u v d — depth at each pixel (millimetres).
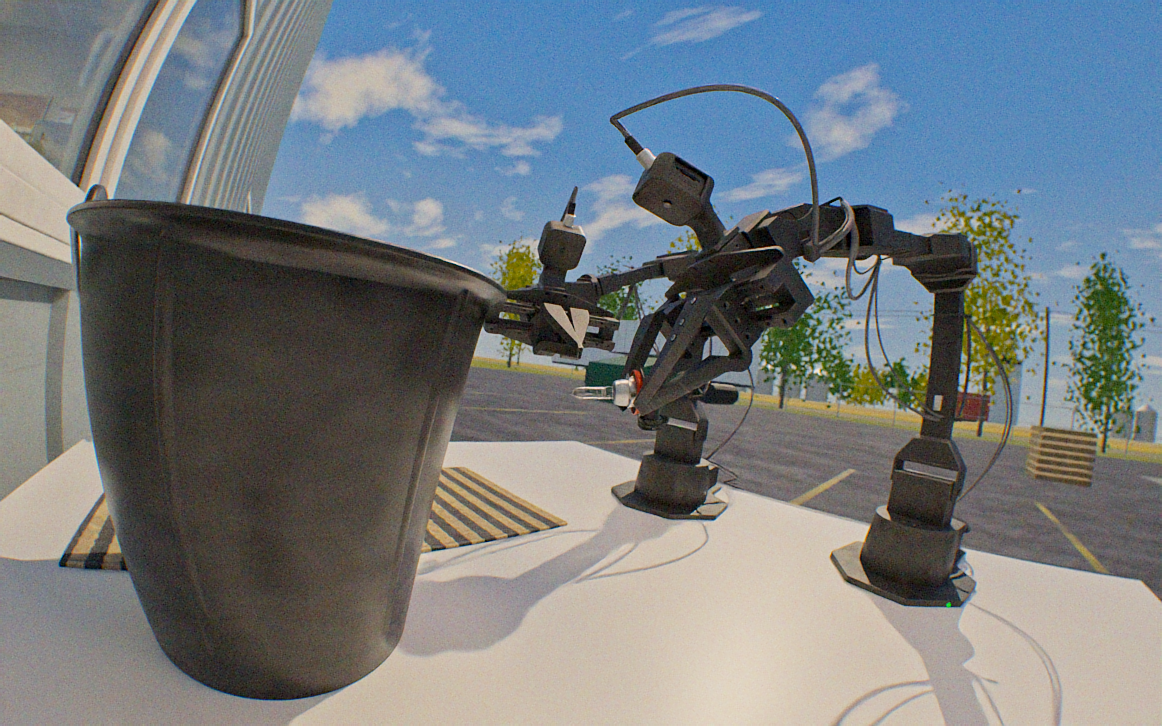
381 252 154
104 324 116
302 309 146
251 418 142
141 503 129
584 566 443
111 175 455
